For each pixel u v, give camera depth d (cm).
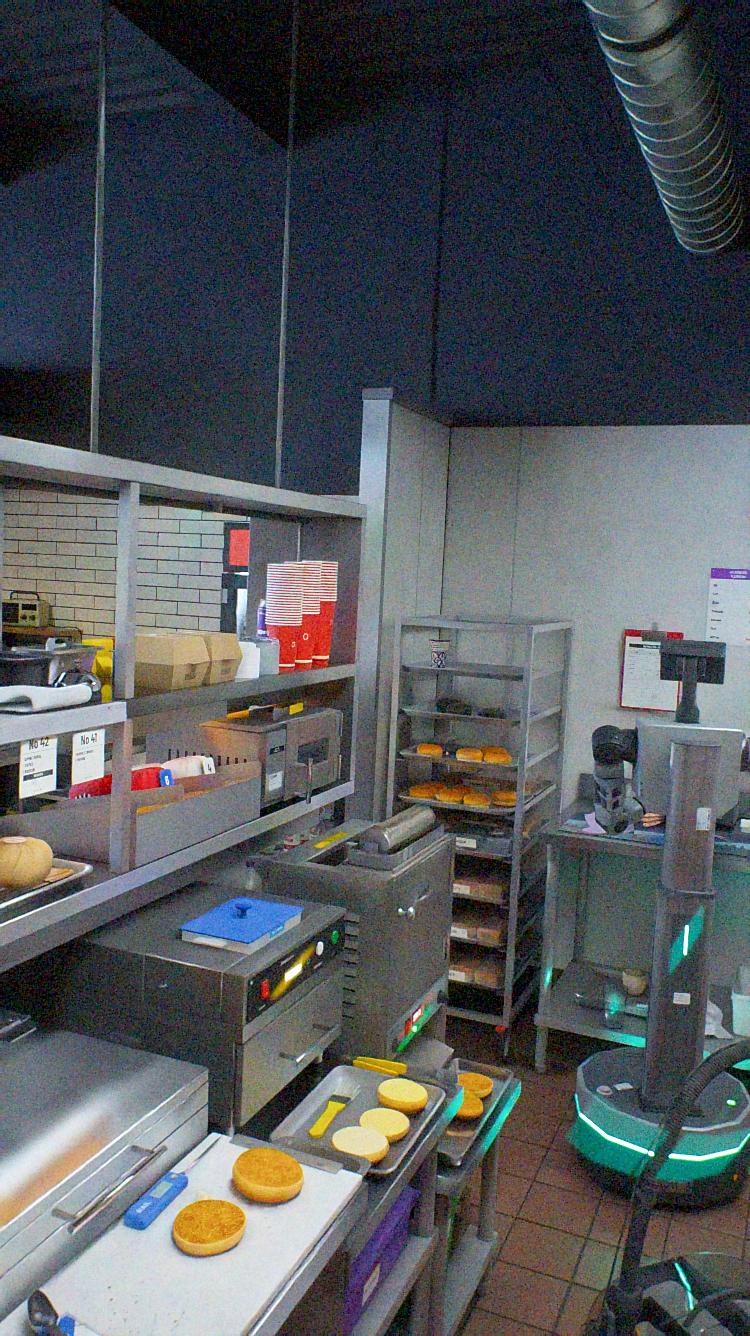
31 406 533.4
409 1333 215.0
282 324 232.0
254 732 231.8
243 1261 131.8
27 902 165.8
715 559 409.4
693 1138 297.2
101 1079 155.0
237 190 480.4
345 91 457.0
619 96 412.6
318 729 254.1
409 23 407.1
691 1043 303.4
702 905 300.1
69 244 518.2
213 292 488.5
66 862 182.1
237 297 483.7
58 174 518.2
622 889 431.5
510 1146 332.3
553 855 373.3
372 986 223.5
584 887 430.5
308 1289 142.2
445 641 390.5
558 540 432.9
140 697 185.3
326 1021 211.2
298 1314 139.7
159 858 195.2
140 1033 187.6
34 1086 152.0
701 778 298.6
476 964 400.9
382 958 222.2
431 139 443.3
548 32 405.7
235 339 485.5
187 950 188.9
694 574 412.8
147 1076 156.5
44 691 162.5
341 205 461.0
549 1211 299.0
